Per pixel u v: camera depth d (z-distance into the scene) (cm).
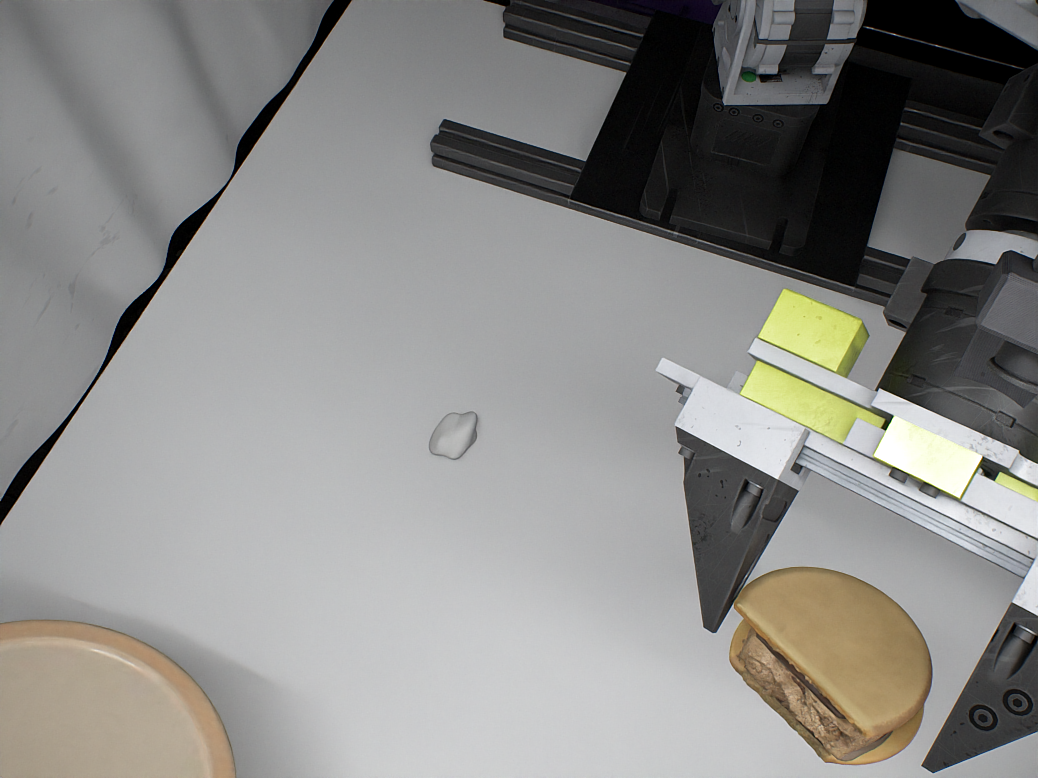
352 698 61.0
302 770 59.0
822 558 65.2
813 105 69.3
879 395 30.6
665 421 70.0
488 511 66.8
